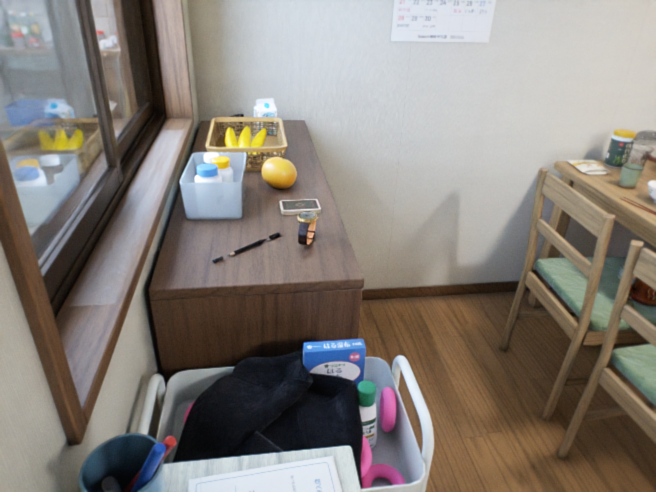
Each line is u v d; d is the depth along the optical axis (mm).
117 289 718
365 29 1765
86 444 559
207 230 1038
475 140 2035
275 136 1609
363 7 1729
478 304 2347
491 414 1757
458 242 2270
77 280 735
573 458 1605
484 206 2196
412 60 1841
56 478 476
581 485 1520
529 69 1921
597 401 1827
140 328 827
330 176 2022
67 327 639
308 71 1808
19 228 398
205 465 547
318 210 1125
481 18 1800
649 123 2110
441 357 2012
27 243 411
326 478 532
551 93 1982
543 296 1763
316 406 792
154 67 1454
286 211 1112
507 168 2119
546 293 1743
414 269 2310
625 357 1395
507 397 1831
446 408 1774
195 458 732
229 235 1022
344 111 1899
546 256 2205
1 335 387
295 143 1584
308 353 825
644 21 1893
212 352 925
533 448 1635
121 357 710
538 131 2055
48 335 444
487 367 1969
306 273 902
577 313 1612
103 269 764
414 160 2040
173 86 1504
